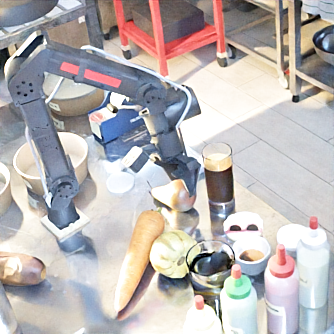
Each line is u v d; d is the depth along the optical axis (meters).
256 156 3.048
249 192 1.537
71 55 1.281
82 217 1.525
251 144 3.121
